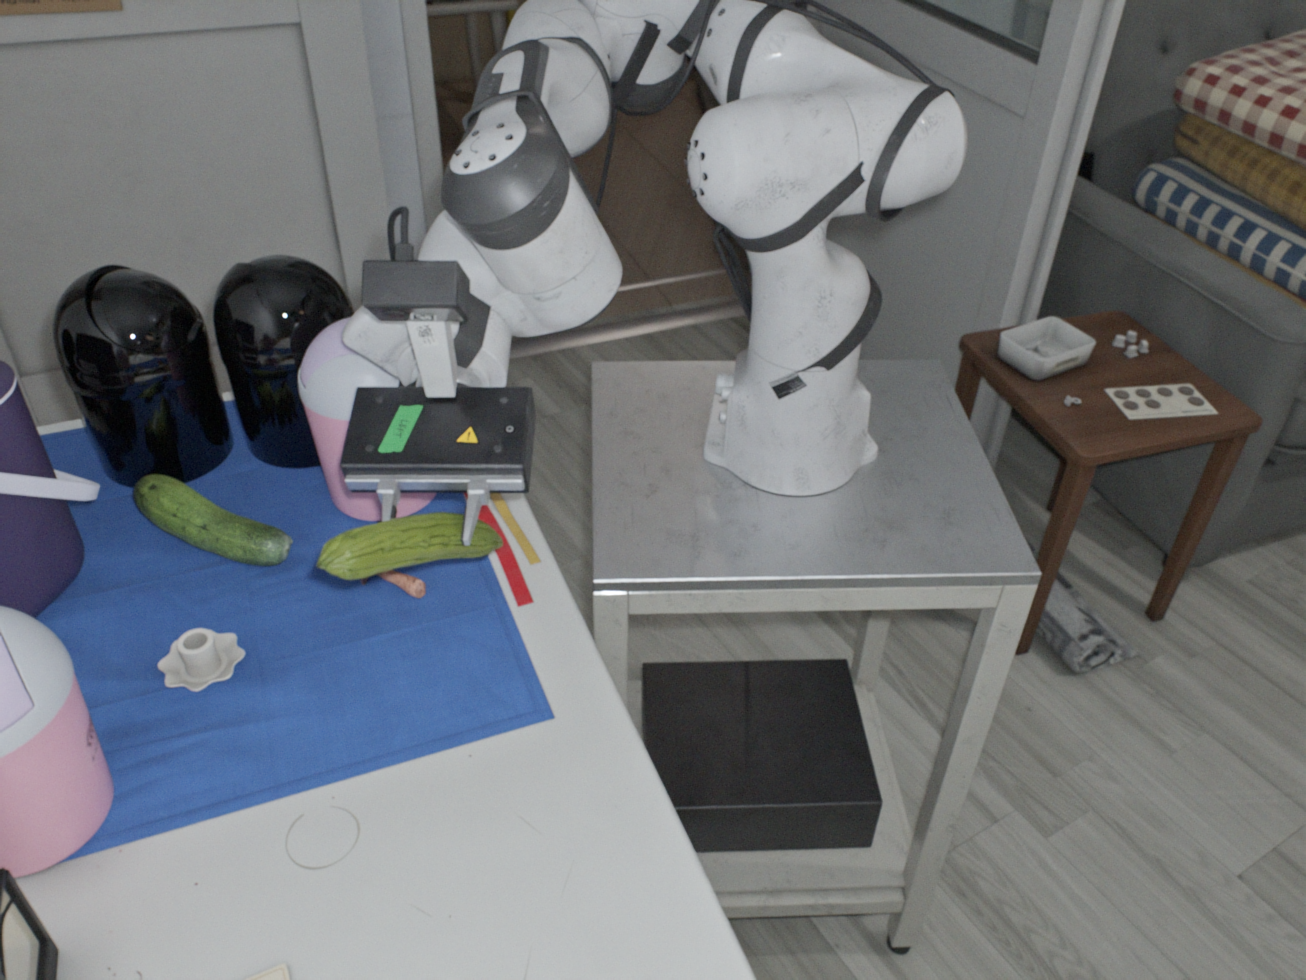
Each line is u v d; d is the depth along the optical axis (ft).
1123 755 5.691
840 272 3.211
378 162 6.783
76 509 3.336
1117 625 6.439
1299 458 6.422
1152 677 6.123
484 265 2.934
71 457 3.539
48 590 2.900
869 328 3.360
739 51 3.225
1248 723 5.878
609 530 3.466
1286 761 5.684
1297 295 6.030
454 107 13.012
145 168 6.382
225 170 6.543
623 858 2.438
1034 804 5.440
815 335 3.294
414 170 7.419
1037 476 7.561
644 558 3.366
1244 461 5.989
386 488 2.625
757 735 4.717
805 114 2.923
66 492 2.841
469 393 2.757
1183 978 4.751
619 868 2.418
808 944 4.835
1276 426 5.853
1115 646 6.095
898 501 3.614
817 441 3.537
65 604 3.017
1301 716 5.924
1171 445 5.403
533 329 3.001
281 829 2.477
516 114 2.748
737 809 4.441
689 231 10.497
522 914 2.327
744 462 3.657
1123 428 5.455
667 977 2.226
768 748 4.664
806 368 3.367
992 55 5.964
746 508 3.568
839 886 4.528
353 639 2.938
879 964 4.770
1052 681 6.083
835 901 4.520
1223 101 5.903
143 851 2.425
